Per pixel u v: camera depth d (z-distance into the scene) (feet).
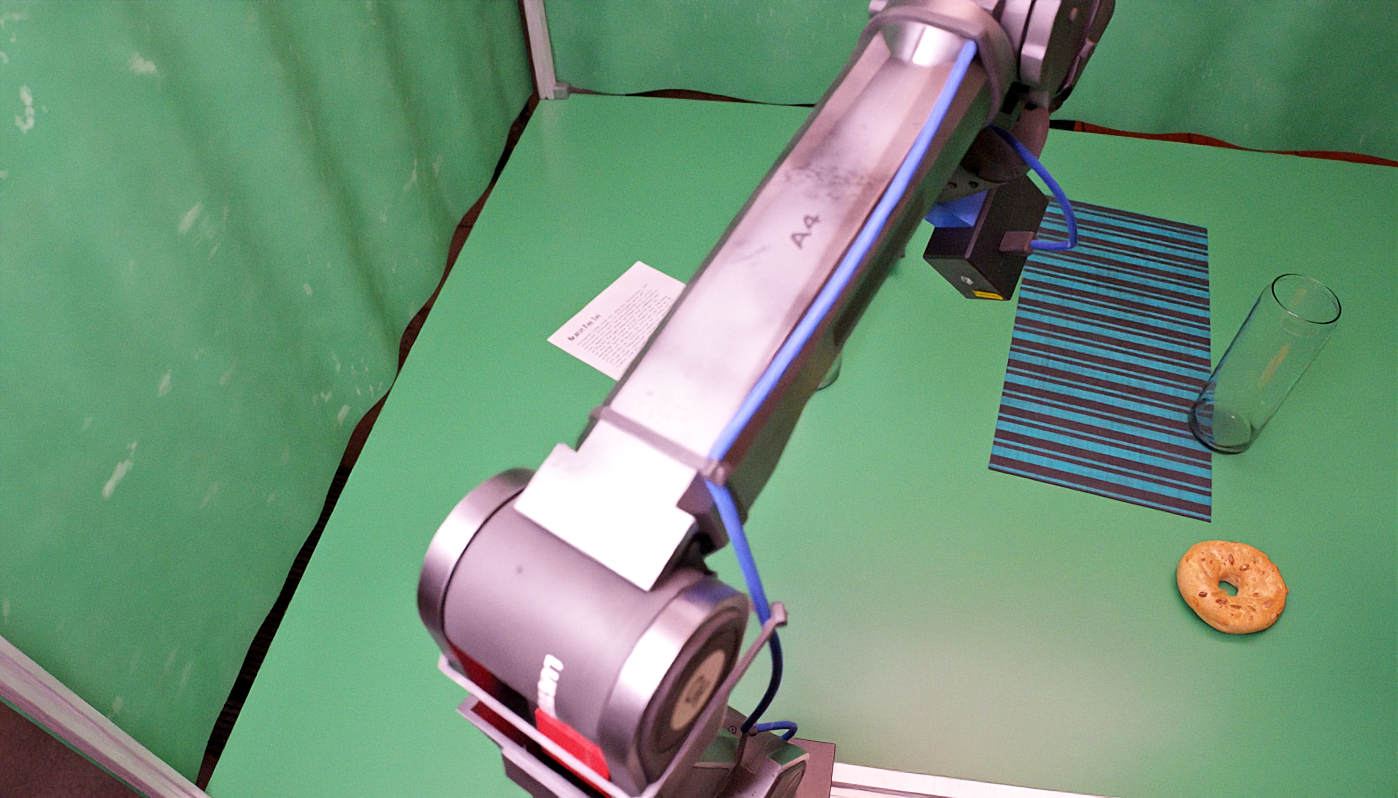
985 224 1.610
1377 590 2.495
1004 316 3.240
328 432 2.874
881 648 2.486
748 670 2.466
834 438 2.938
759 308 0.946
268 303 2.473
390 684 2.479
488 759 2.339
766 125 4.028
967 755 2.287
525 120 8.864
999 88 1.058
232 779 2.318
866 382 3.077
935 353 3.144
